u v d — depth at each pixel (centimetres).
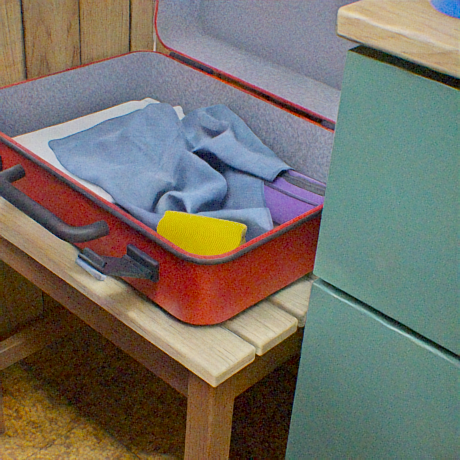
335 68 104.7
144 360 87.0
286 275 85.1
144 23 131.5
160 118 98.7
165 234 84.5
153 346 84.7
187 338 79.8
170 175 96.9
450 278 61.3
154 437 129.9
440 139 57.5
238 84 125.1
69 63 123.8
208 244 83.7
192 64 111.9
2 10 111.4
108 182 91.5
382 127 60.5
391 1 60.4
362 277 67.4
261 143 105.2
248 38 113.6
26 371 140.6
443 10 58.3
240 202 96.2
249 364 83.6
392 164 61.1
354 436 75.4
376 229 64.5
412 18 57.5
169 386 139.6
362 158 62.8
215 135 101.1
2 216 95.7
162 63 115.7
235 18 114.4
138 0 128.5
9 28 113.5
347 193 65.2
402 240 63.1
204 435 82.8
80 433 129.7
